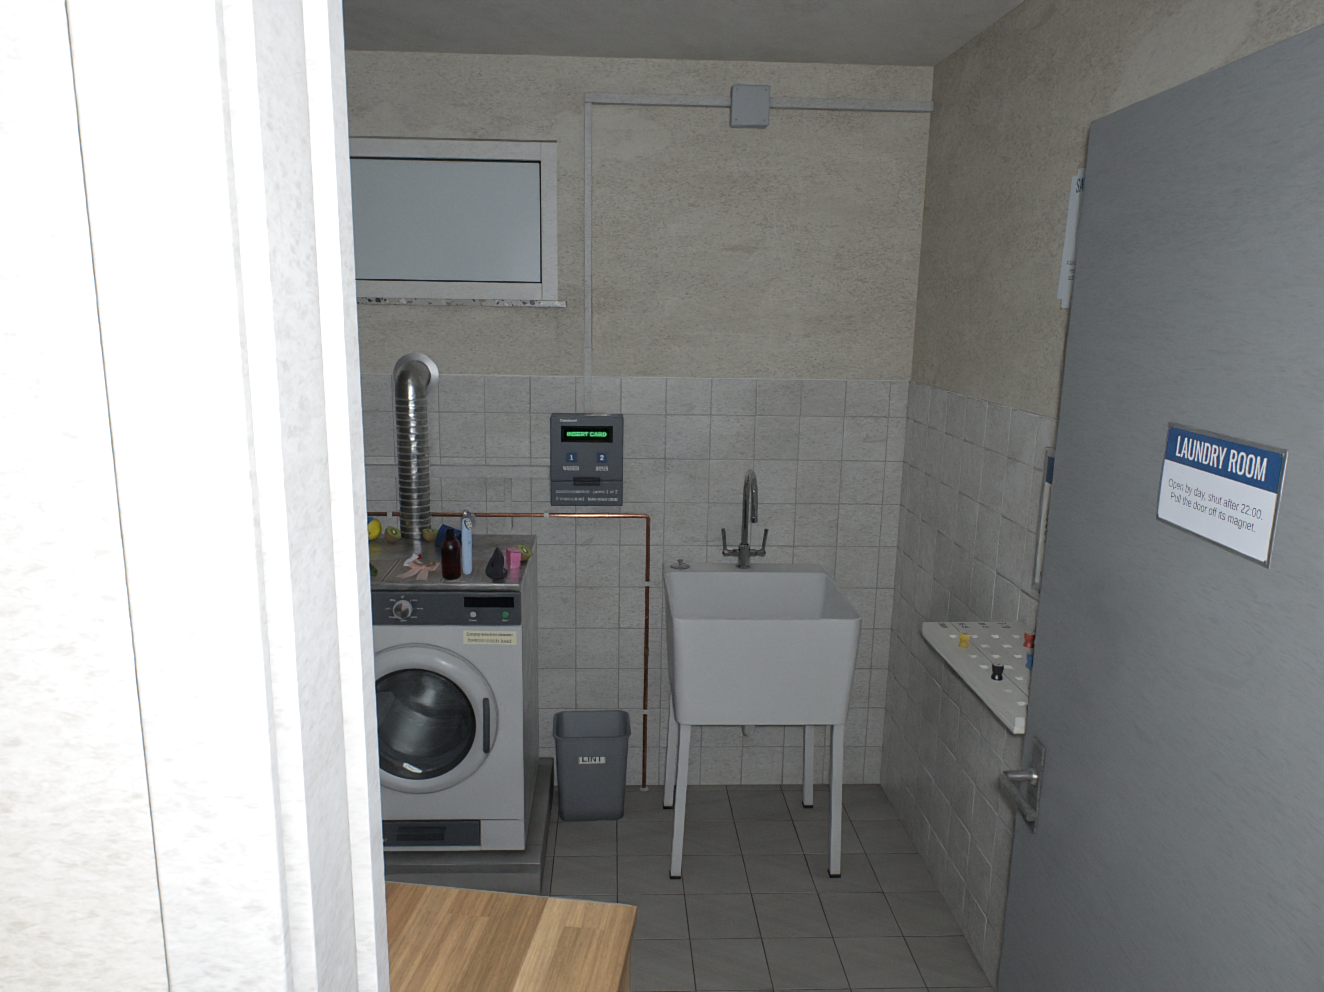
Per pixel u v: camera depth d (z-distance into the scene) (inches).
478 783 108.27
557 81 115.97
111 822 18.09
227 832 17.63
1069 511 54.72
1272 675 36.40
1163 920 43.84
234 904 17.95
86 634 17.29
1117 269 49.46
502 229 121.87
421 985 46.47
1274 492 36.39
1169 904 43.35
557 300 120.60
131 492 16.22
